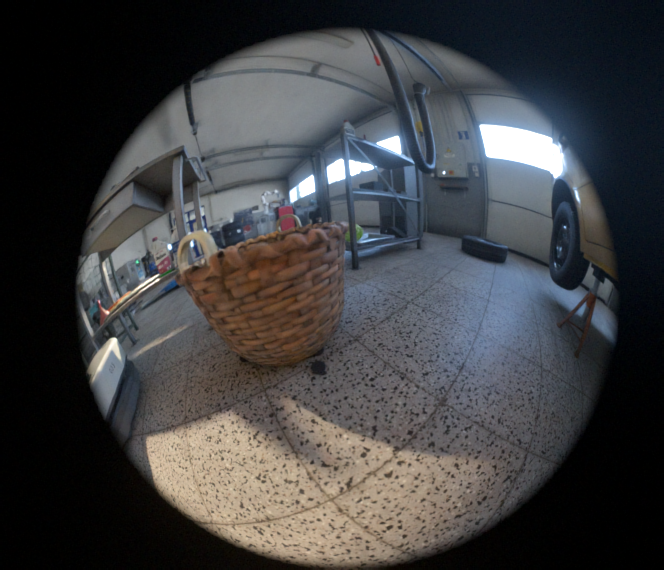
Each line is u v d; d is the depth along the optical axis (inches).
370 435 8.79
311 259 10.03
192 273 6.40
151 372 9.99
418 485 4.40
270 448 7.51
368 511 3.16
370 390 12.45
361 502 3.92
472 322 17.99
